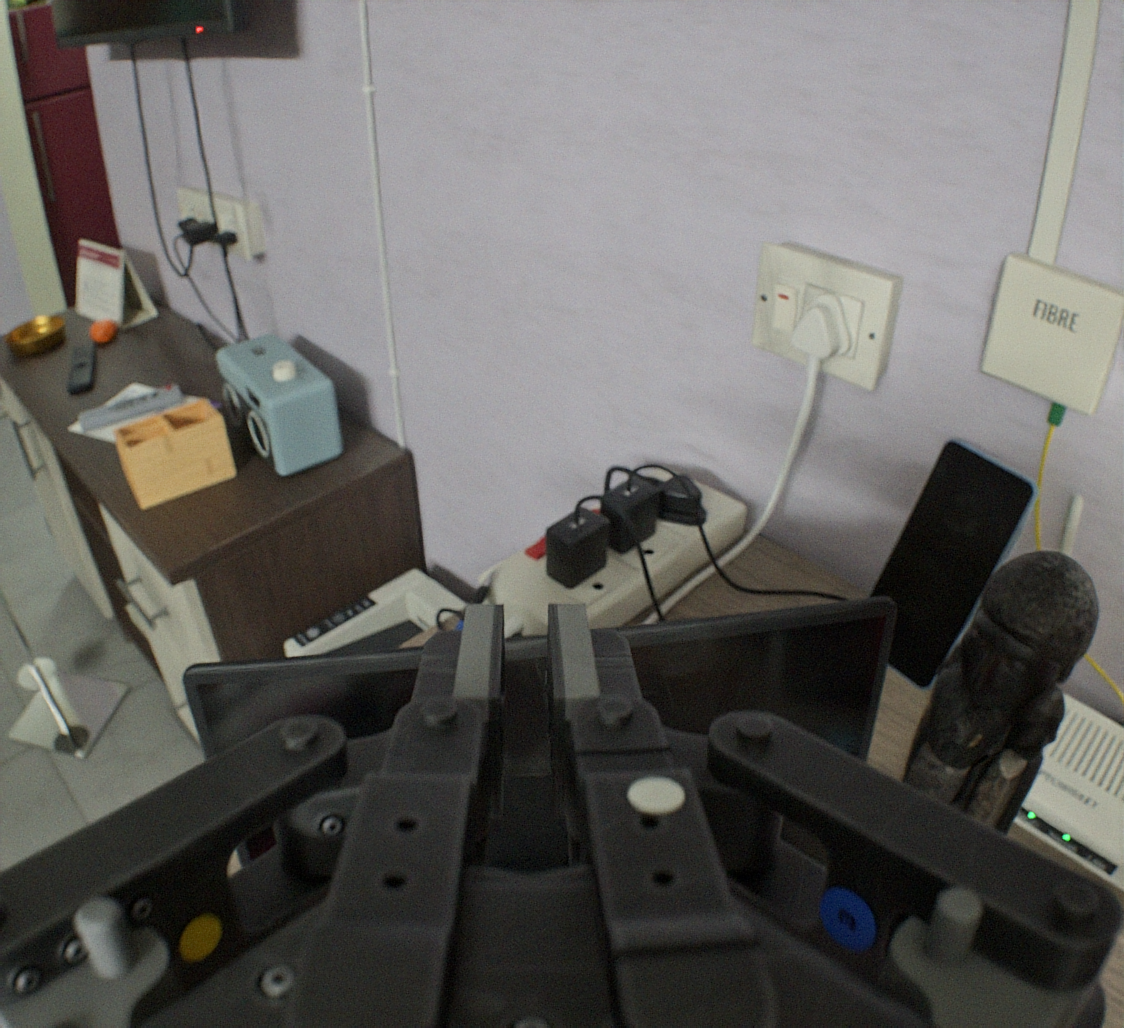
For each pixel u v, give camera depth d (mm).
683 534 694
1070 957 71
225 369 1128
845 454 668
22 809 1367
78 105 2656
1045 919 74
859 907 93
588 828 92
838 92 533
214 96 1157
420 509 1216
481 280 904
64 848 86
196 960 92
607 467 888
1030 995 73
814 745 109
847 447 664
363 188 985
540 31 692
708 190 651
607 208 735
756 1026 58
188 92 1213
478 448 1044
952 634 525
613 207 730
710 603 680
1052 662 333
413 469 1182
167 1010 68
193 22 864
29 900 78
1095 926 72
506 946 78
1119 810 458
